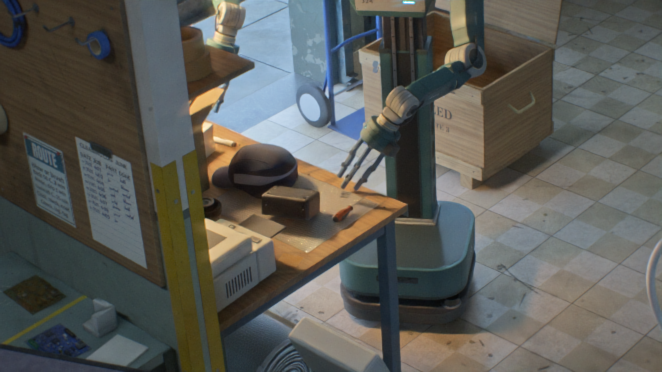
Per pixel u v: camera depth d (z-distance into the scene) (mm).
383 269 3933
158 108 2998
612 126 5808
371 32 5929
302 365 3906
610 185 5399
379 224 3786
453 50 3999
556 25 5413
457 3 4032
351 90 6234
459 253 4595
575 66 6314
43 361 2914
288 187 3850
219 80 3198
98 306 3424
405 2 4138
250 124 6014
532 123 5497
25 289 3597
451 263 4547
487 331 4643
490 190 5423
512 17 5551
